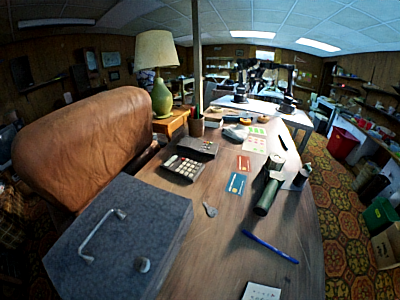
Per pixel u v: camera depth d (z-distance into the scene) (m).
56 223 0.264
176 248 0.177
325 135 2.014
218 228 0.239
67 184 0.216
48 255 0.075
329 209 0.744
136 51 0.561
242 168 0.398
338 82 1.864
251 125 0.686
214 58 3.986
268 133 0.601
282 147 0.489
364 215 0.490
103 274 0.089
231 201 0.298
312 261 0.128
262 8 1.053
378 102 0.710
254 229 0.226
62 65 1.088
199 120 0.532
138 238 0.148
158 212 0.191
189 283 0.142
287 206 0.259
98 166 0.314
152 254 0.130
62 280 0.056
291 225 0.213
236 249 0.194
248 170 0.388
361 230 0.417
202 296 0.120
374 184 0.506
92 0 0.550
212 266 0.169
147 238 0.150
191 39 3.136
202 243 0.212
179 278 0.150
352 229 0.478
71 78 1.285
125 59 2.213
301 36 1.599
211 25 2.010
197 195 0.320
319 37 1.289
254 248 0.190
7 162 0.448
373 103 0.863
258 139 0.551
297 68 3.067
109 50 1.773
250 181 0.349
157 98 0.756
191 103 3.919
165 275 0.143
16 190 0.557
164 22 1.716
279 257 0.160
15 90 0.531
